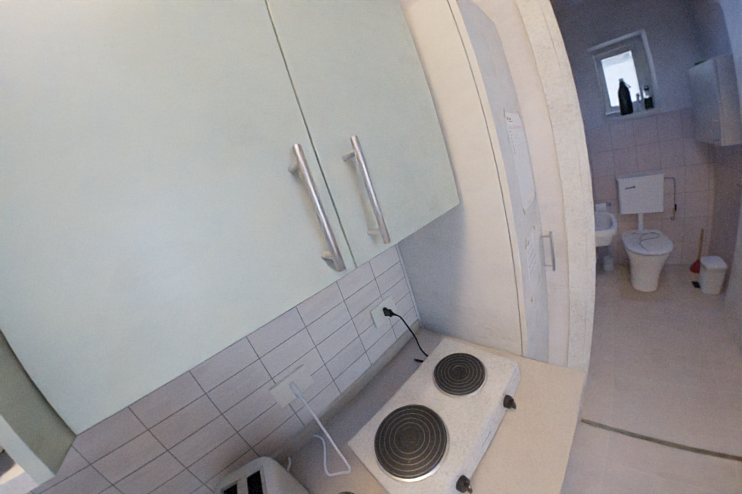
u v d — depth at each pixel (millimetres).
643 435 707
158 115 186
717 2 564
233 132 238
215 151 226
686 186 1324
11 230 104
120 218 167
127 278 169
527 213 645
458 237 681
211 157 223
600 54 1533
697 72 867
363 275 773
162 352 184
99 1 131
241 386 497
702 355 824
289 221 283
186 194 207
